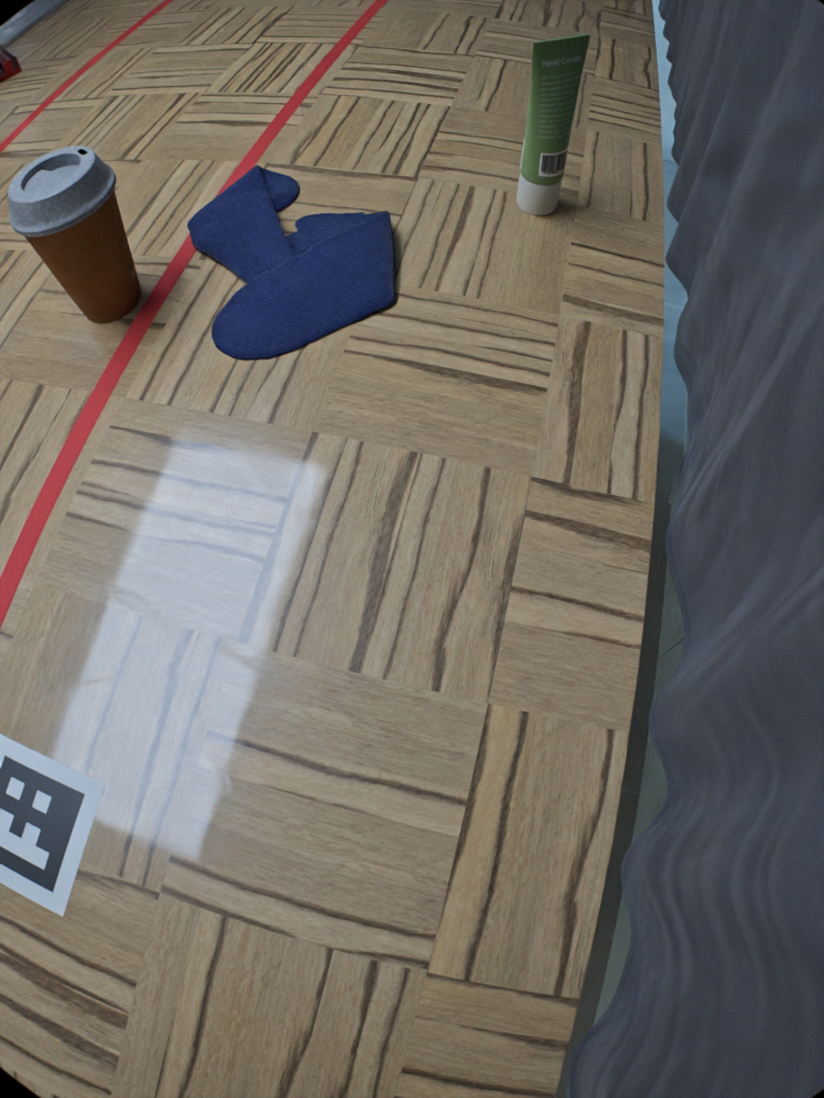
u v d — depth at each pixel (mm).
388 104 559
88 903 276
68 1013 251
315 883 287
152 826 295
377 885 287
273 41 637
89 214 341
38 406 402
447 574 355
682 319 421
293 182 494
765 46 278
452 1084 246
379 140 529
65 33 707
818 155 227
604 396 407
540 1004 263
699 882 202
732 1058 150
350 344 422
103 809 297
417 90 573
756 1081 132
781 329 252
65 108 588
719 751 248
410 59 607
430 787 308
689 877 211
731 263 329
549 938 277
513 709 324
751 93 307
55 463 382
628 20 692
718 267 344
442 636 340
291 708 323
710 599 309
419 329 428
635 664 334
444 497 374
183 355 418
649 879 251
